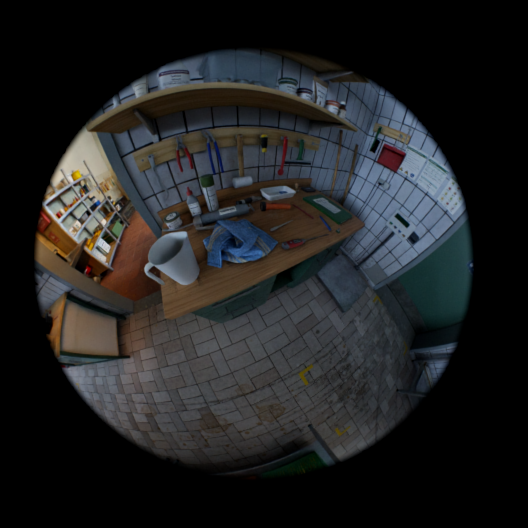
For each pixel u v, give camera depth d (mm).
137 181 352
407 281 884
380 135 408
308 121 411
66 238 479
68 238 506
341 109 241
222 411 581
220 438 386
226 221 445
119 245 1721
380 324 945
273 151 548
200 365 830
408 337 733
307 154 626
